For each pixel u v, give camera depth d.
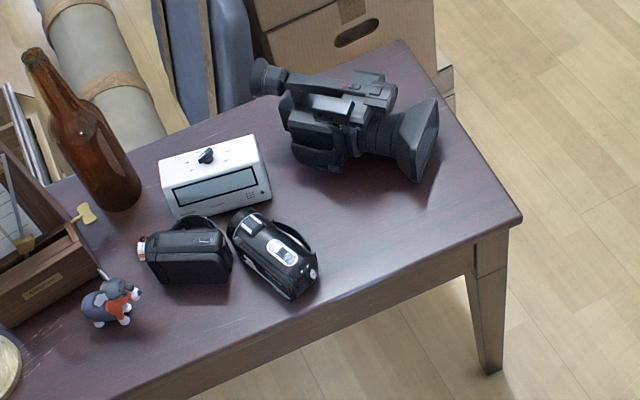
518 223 1.011
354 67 1.184
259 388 1.460
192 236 0.985
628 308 1.433
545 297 1.469
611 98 1.689
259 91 1.050
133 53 1.995
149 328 0.999
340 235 1.029
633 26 1.786
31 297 1.006
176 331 0.991
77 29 1.850
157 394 1.020
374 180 1.067
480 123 1.708
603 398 1.355
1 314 0.997
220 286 1.016
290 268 0.955
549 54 1.781
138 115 1.688
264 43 1.383
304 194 1.073
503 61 1.791
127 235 1.082
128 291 0.961
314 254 0.991
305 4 1.319
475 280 1.119
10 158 0.912
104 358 0.986
